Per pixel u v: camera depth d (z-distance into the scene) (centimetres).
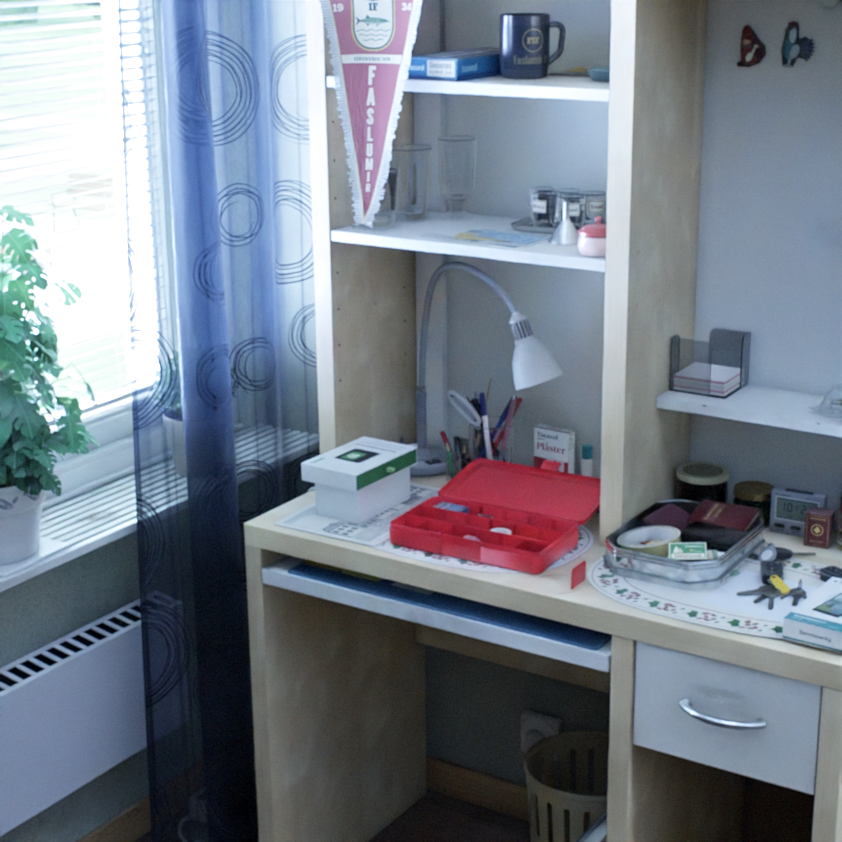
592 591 238.4
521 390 289.8
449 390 298.5
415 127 285.6
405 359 295.9
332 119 265.5
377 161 256.8
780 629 224.0
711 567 237.6
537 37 250.3
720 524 253.2
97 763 286.2
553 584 241.1
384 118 254.3
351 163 258.4
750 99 250.4
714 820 273.4
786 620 219.4
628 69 232.2
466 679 318.5
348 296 277.2
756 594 235.8
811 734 219.5
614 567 243.5
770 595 233.7
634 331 245.8
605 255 244.7
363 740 303.9
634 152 236.2
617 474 250.7
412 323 296.1
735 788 280.3
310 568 266.7
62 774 278.8
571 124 270.5
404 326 293.9
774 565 241.8
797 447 261.1
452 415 299.6
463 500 266.0
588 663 235.8
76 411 258.2
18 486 245.0
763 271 256.5
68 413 256.1
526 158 276.9
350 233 267.5
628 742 235.9
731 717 225.8
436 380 297.3
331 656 290.1
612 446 249.9
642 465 256.2
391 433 295.7
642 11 231.2
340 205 271.1
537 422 289.6
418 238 261.8
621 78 233.1
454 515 261.2
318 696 288.5
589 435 284.3
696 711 225.8
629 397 248.0
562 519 257.0
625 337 243.7
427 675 323.8
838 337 252.5
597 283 275.6
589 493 266.2
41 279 240.2
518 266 283.4
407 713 316.5
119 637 286.1
